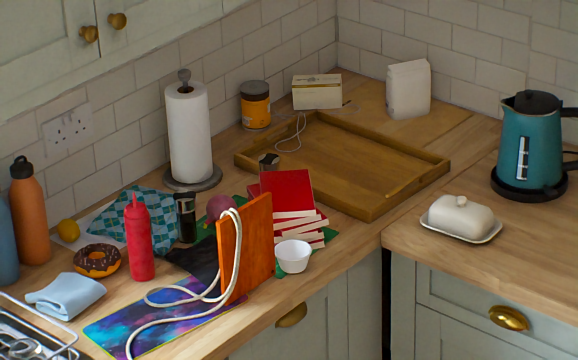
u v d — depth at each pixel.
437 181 3.207
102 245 2.946
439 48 3.502
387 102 3.478
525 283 2.832
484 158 3.293
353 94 3.607
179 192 2.980
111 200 3.191
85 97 3.055
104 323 2.766
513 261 2.905
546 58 3.291
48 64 2.496
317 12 3.630
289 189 3.006
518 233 2.999
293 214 2.929
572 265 2.883
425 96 3.459
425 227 3.035
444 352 3.123
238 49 3.422
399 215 3.083
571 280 2.835
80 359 2.665
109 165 3.186
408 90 3.433
